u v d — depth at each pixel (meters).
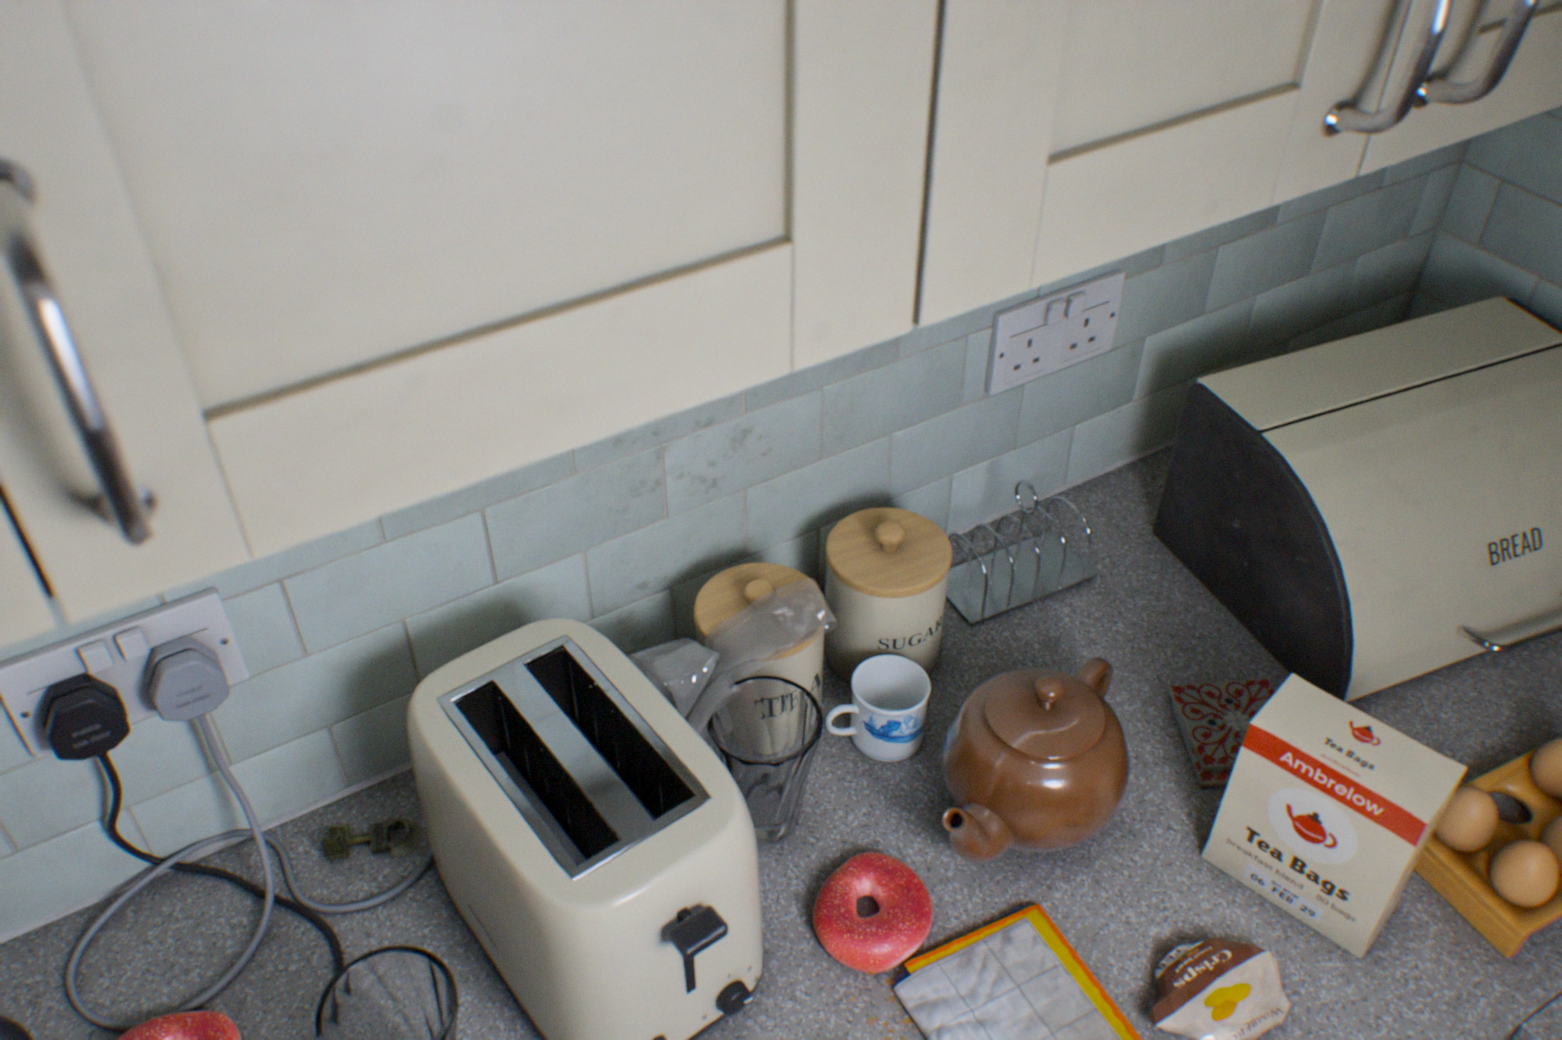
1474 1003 0.952
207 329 0.484
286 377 0.512
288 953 0.991
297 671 1.004
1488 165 1.404
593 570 1.105
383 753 1.100
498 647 0.962
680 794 0.884
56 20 0.397
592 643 0.964
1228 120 0.698
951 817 0.955
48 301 0.402
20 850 0.968
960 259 0.654
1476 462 1.165
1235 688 1.159
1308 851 0.963
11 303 0.437
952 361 1.189
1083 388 1.312
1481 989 0.960
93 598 0.513
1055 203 0.666
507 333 0.543
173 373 0.479
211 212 0.461
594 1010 0.848
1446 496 1.147
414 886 1.034
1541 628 1.215
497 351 0.545
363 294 0.509
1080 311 1.217
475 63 0.480
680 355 0.597
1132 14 0.631
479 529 1.017
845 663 1.176
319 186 0.476
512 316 0.549
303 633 0.987
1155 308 1.299
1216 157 0.710
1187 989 0.931
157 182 0.446
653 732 0.900
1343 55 0.716
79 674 0.897
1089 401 1.330
